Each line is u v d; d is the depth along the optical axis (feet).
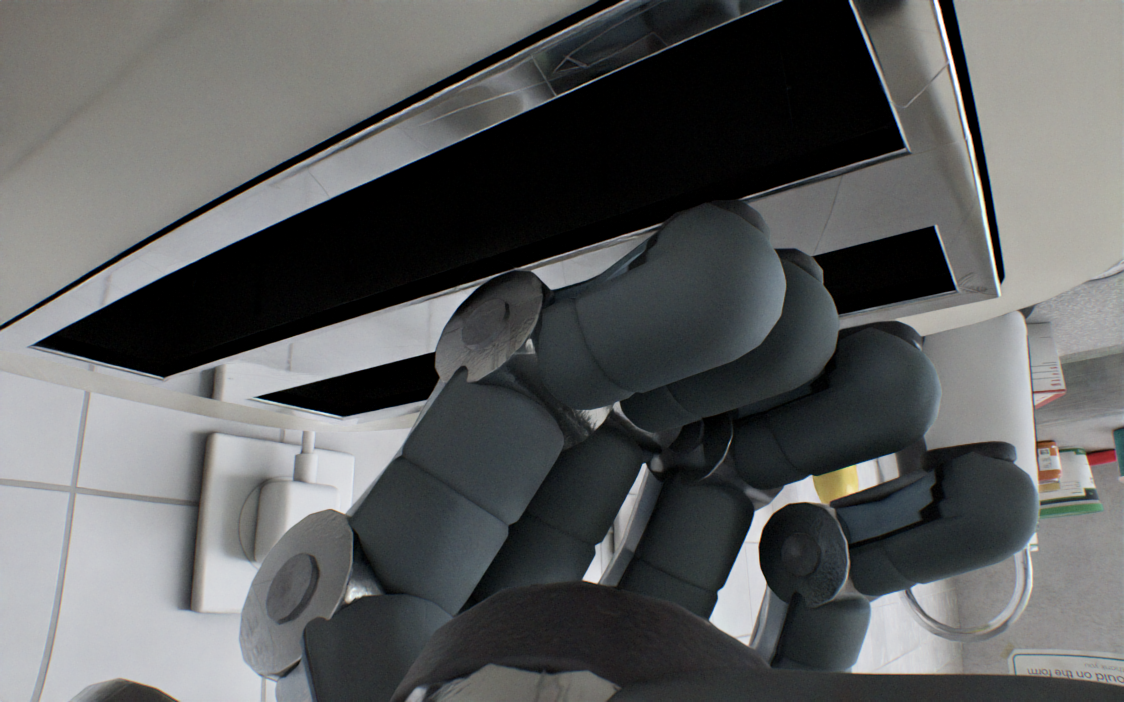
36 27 0.251
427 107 0.249
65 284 0.386
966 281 0.409
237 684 1.076
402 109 0.253
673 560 0.304
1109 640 5.589
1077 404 4.047
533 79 0.236
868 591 0.294
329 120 0.258
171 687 0.993
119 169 0.282
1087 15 0.211
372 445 1.394
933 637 5.154
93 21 0.229
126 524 0.999
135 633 0.971
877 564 0.284
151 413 1.066
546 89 0.241
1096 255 0.384
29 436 0.916
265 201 0.306
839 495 2.986
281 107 0.251
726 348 0.224
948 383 1.902
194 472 1.102
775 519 0.320
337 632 0.206
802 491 3.357
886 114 0.288
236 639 1.094
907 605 3.670
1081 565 5.815
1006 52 0.227
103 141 0.264
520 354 0.239
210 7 0.204
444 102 0.246
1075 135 0.272
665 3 0.206
